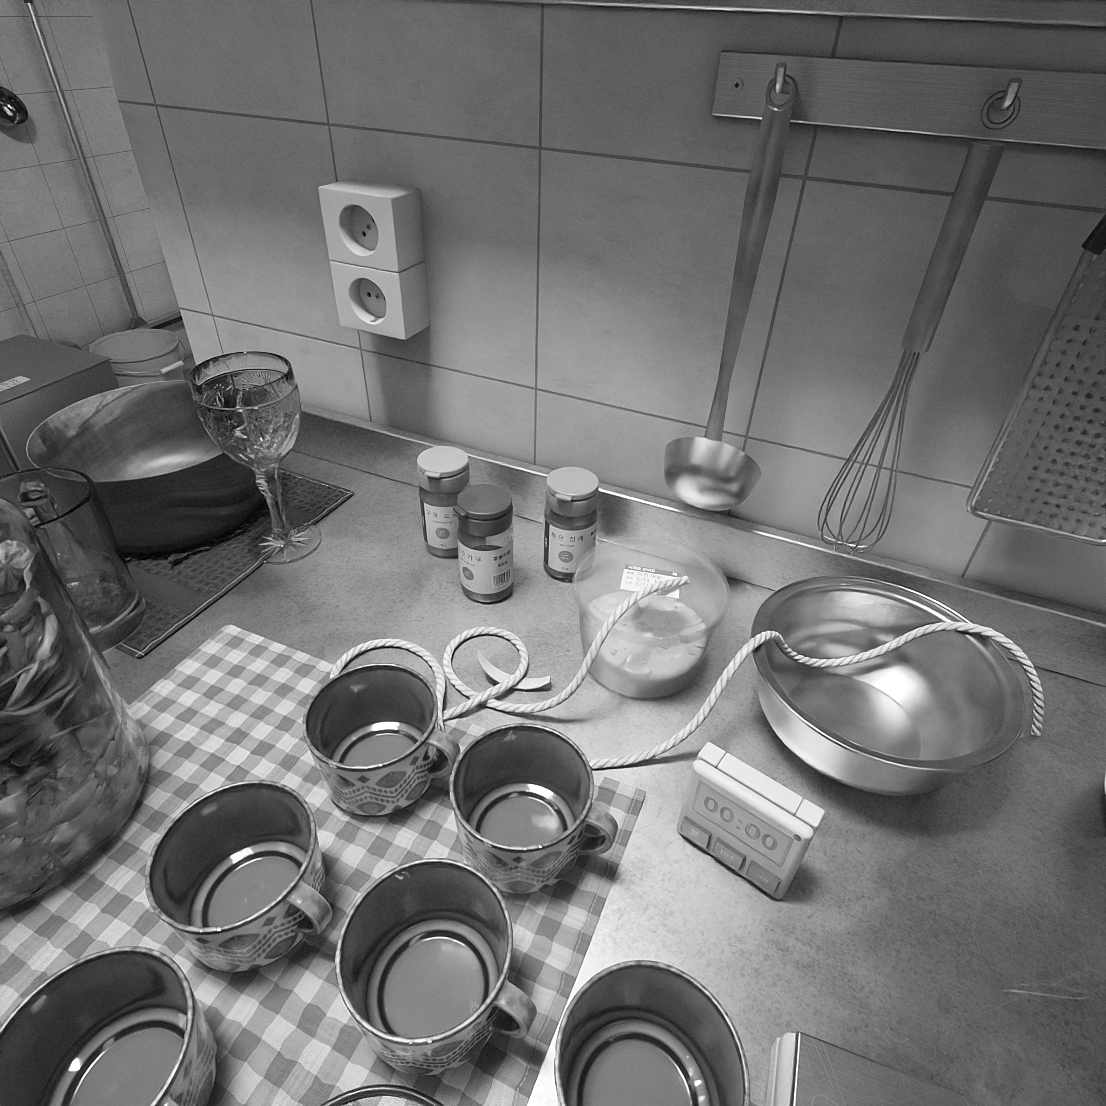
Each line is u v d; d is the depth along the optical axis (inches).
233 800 16.09
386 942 15.24
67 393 84.37
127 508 24.18
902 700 21.66
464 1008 14.52
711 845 17.38
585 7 18.71
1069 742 20.84
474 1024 12.59
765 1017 14.87
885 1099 12.46
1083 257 16.19
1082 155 16.31
